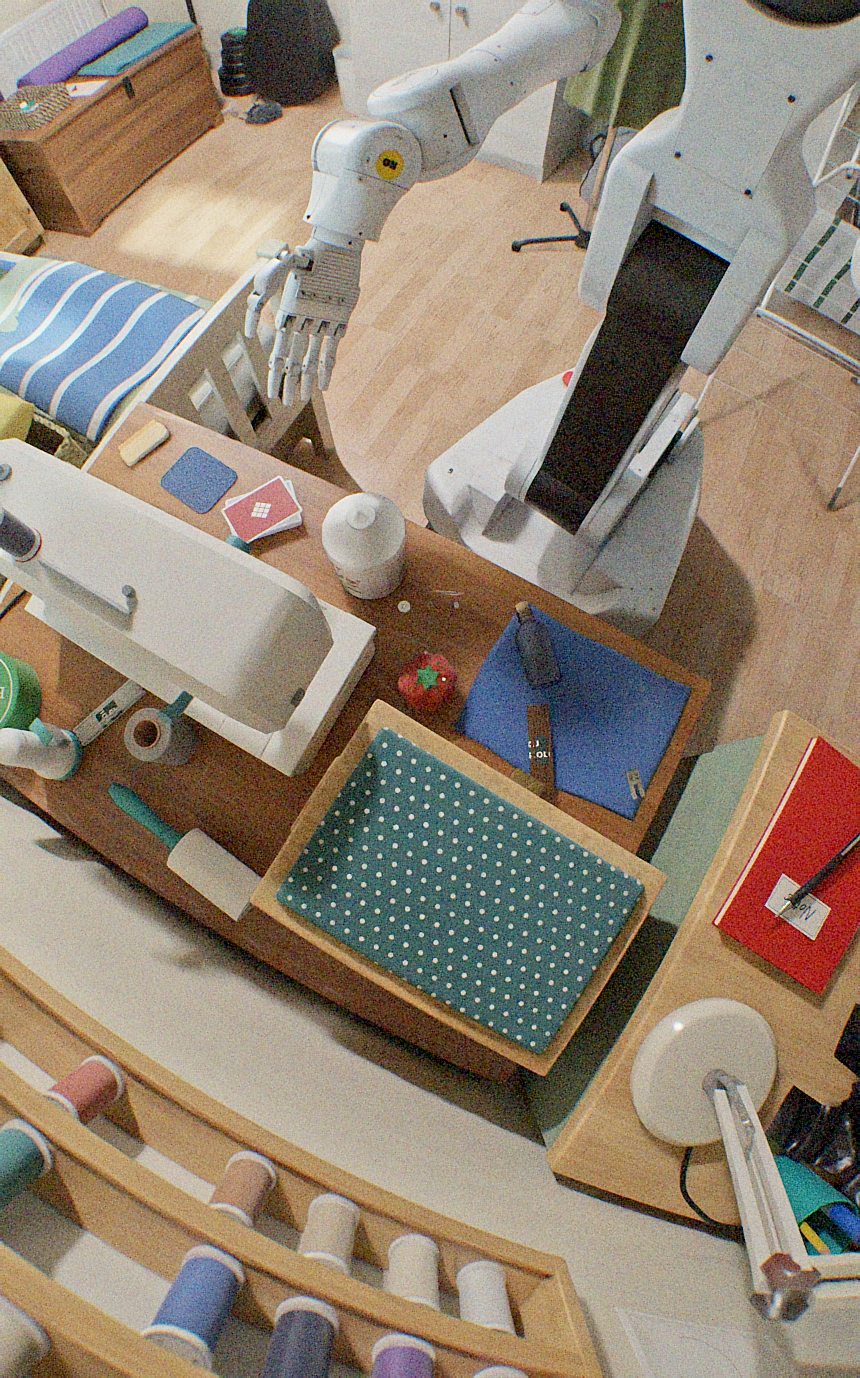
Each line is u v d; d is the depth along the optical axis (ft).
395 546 1.997
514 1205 1.335
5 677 2.107
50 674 2.293
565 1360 0.621
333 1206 0.880
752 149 1.147
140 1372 0.374
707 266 1.727
